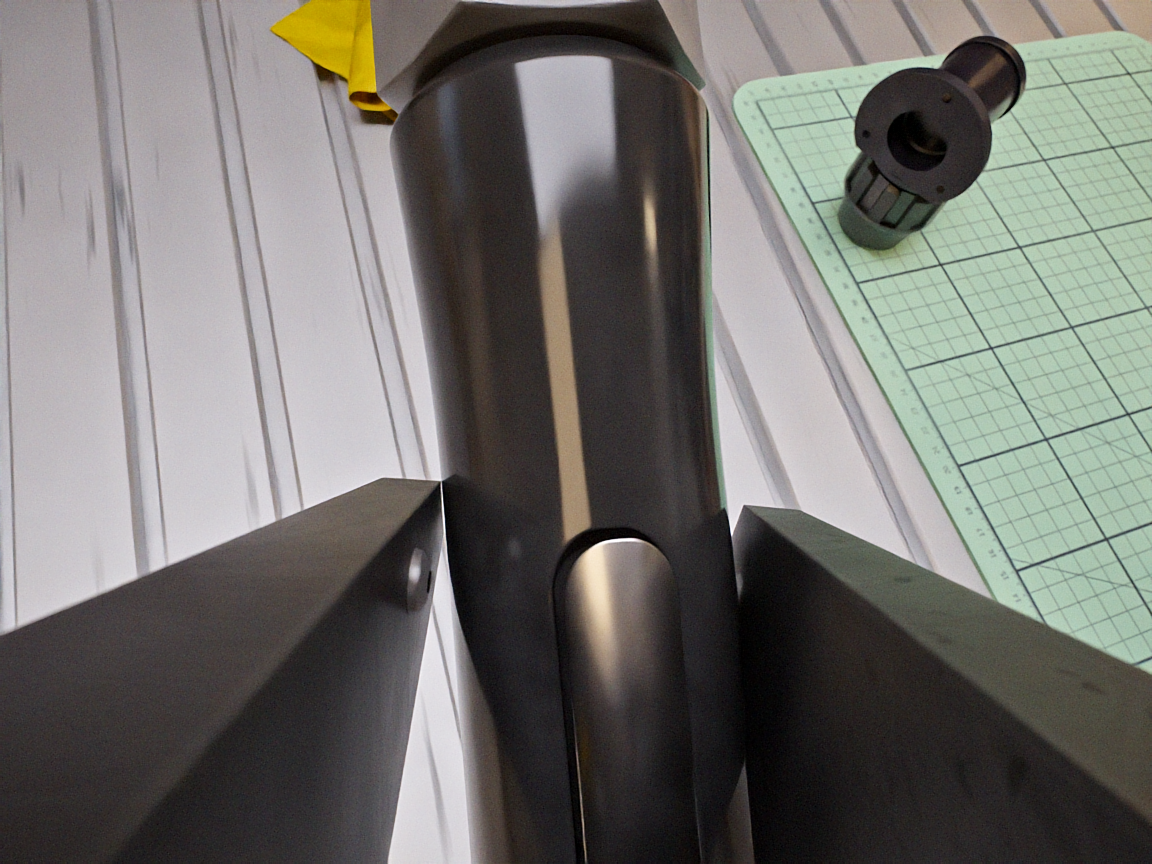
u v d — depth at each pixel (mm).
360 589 56
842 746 61
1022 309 422
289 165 391
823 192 434
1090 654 51
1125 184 474
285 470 342
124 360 341
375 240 382
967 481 374
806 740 69
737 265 409
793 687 73
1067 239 448
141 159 380
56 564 301
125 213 380
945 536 364
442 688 304
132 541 309
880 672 56
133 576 304
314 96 411
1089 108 497
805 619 72
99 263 354
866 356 394
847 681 61
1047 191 462
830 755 63
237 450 330
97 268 353
